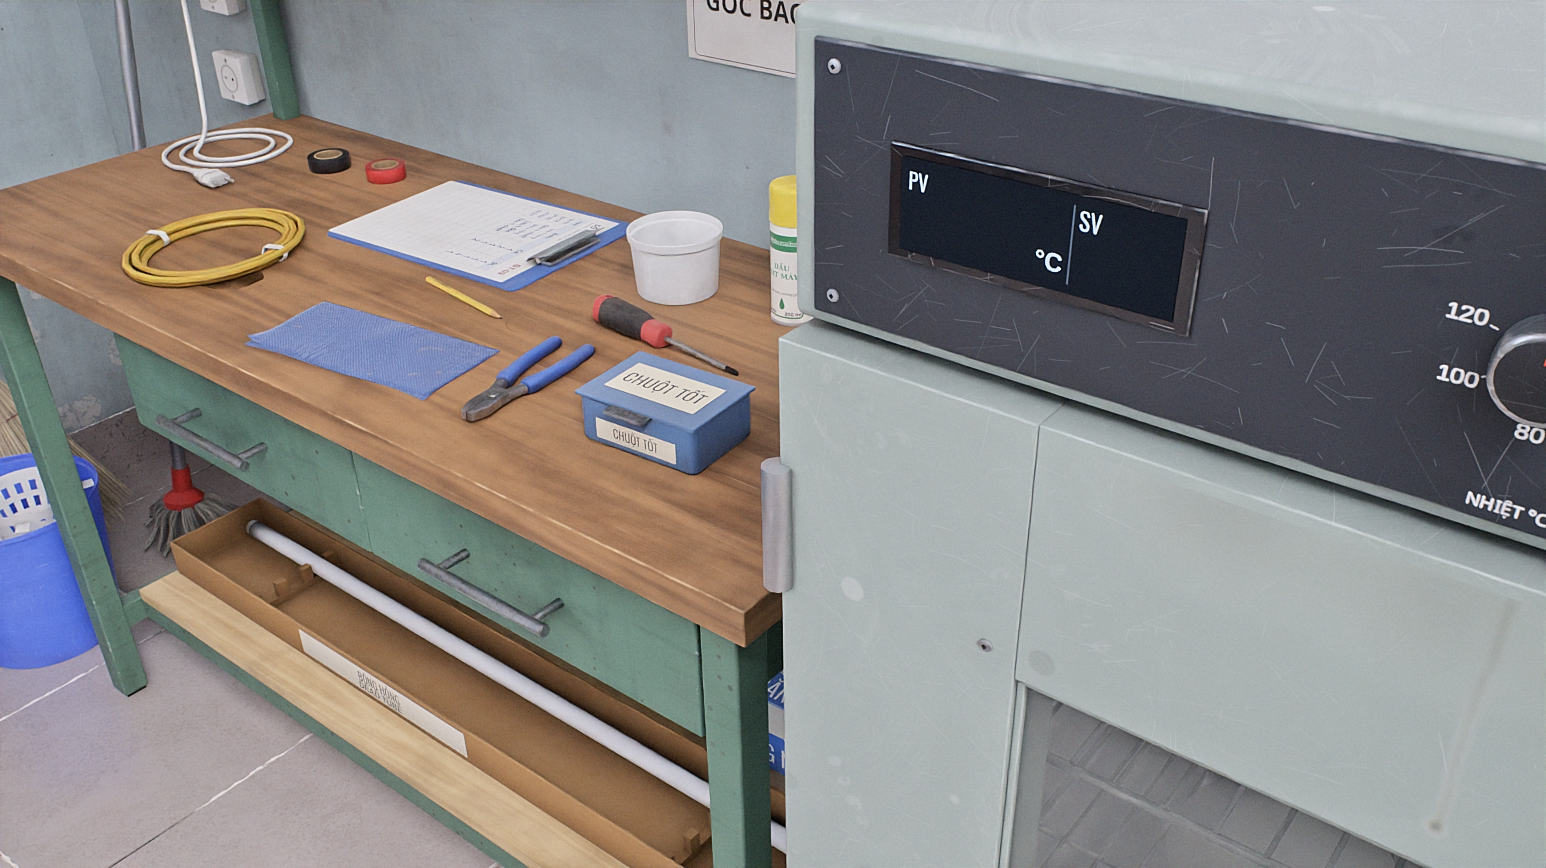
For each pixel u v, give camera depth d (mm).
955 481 651
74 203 1775
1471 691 528
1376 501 548
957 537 666
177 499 2496
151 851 1881
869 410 668
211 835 1904
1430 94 476
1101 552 614
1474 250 471
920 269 627
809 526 732
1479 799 546
